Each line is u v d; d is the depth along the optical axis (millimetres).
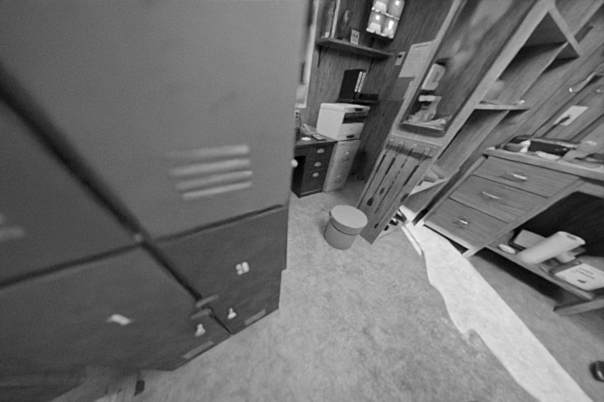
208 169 229
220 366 788
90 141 157
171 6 132
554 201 962
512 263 1384
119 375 749
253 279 525
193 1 136
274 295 734
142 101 157
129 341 404
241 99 196
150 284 316
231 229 329
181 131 187
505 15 595
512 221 1124
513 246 1254
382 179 1170
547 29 673
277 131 245
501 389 770
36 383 576
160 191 217
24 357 279
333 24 1435
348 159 1941
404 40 1755
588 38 978
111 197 211
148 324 397
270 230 398
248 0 150
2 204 155
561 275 1037
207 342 689
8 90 131
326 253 1377
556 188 936
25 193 158
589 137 1060
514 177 1055
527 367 839
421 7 1574
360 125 1800
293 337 895
